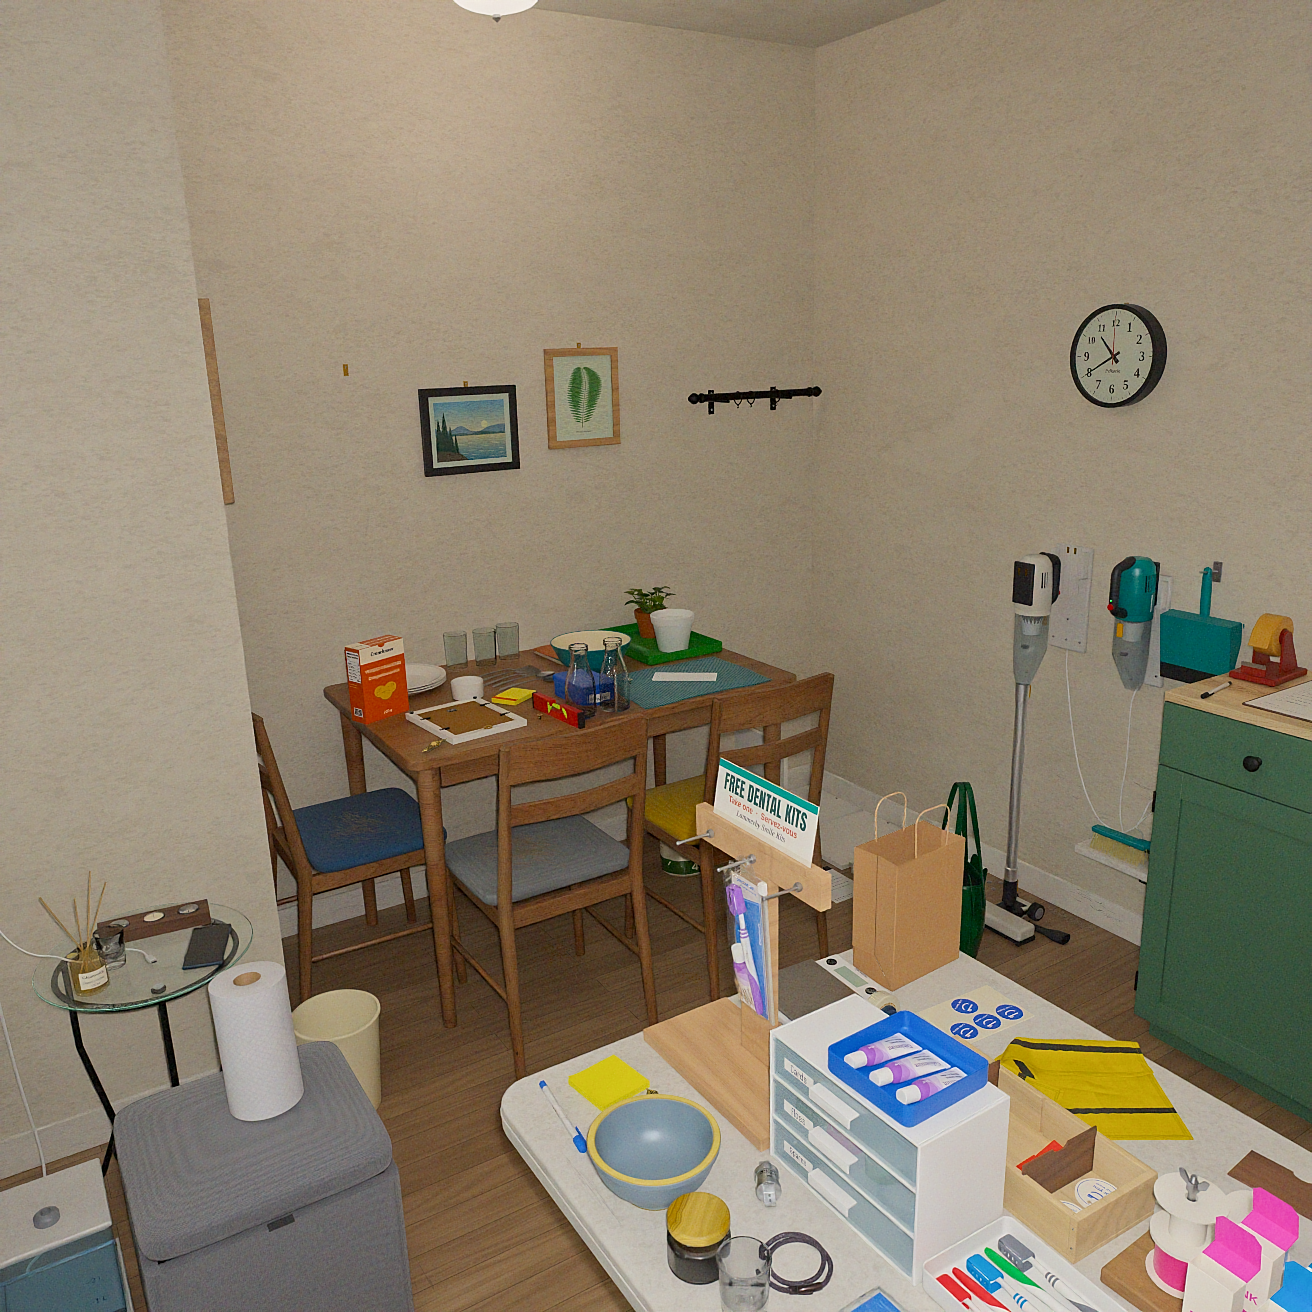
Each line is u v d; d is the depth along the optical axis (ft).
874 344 11.951
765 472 12.807
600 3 10.184
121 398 7.135
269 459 9.870
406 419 10.450
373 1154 5.991
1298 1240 3.838
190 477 7.454
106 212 6.874
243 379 9.615
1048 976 9.819
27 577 7.064
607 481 11.732
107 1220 6.095
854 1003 4.334
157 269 7.089
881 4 10.452
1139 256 9.173
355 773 10.563
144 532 7.374
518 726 9.189
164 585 7.510
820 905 4.242
